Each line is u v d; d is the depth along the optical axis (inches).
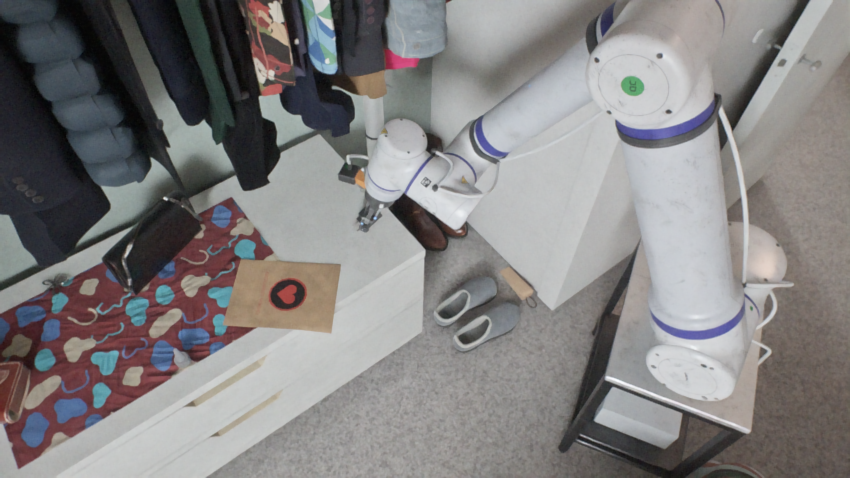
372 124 55.82
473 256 85.07
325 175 64.17
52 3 26.50
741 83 64.85
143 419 48.79
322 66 38.17
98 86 30.28
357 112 72.30
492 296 80.29
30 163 31.05
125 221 61.84
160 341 52.78
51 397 49.81
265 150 42.12
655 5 29.57
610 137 54.94
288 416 65.44
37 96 29.32
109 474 50.82
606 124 54.54
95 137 32.28
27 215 34.91
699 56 28.95
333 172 64.42
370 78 45.02
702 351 41.37
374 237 59.44
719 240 36.63
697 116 31.14
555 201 67.72
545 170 66.37
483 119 48.93
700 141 32.05
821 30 54.34
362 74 42.23
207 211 61.26
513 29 59.14
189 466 58.93
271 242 59.06
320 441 69.93
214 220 60.59
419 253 58.42
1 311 54.54
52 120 30.95
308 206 61.70
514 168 71.26
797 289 82.01
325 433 70.47
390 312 63.52
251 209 61.46
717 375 41.60
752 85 67.69
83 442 47.70
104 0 26.22
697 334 40.63
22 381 49.49
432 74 76.01
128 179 34.76
